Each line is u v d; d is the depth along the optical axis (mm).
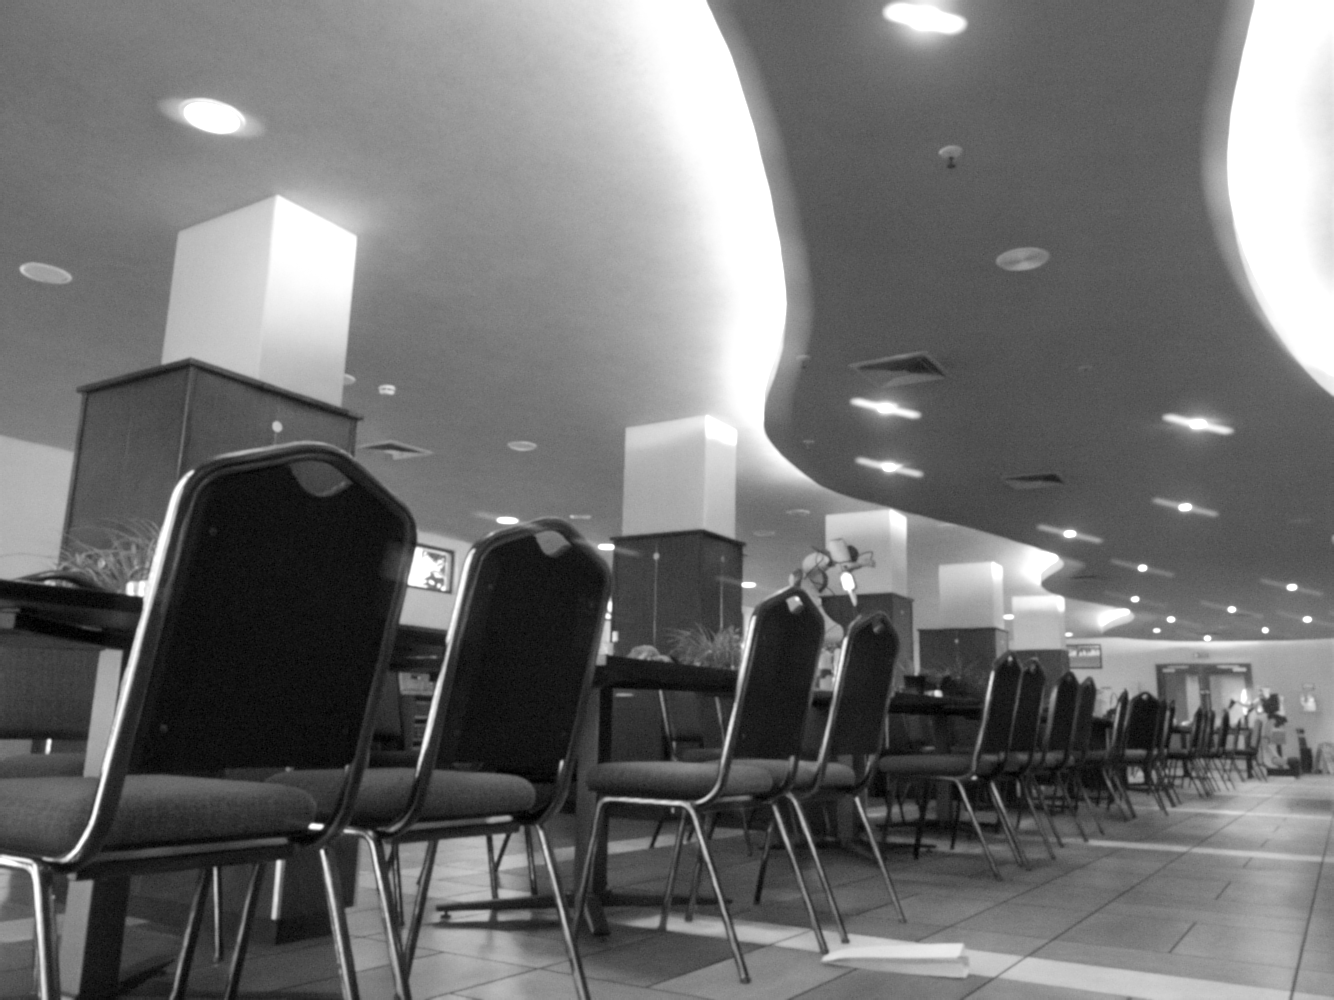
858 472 8377
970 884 4158
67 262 5320
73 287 5630
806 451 7788
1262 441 7241
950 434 7256
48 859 1302
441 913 3242
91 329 6238
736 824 6252
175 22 3460
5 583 1470
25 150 4270
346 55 3610
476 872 4155
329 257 4793
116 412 4360
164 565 1289
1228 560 12014
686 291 5488
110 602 1594
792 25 3093
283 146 4193
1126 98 3406
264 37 3525
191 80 3773
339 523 1493
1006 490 8865
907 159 3799
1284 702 21694
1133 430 7057
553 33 3469
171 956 2406
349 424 4779
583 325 5988
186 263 4856
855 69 3291
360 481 1510
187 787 1473
